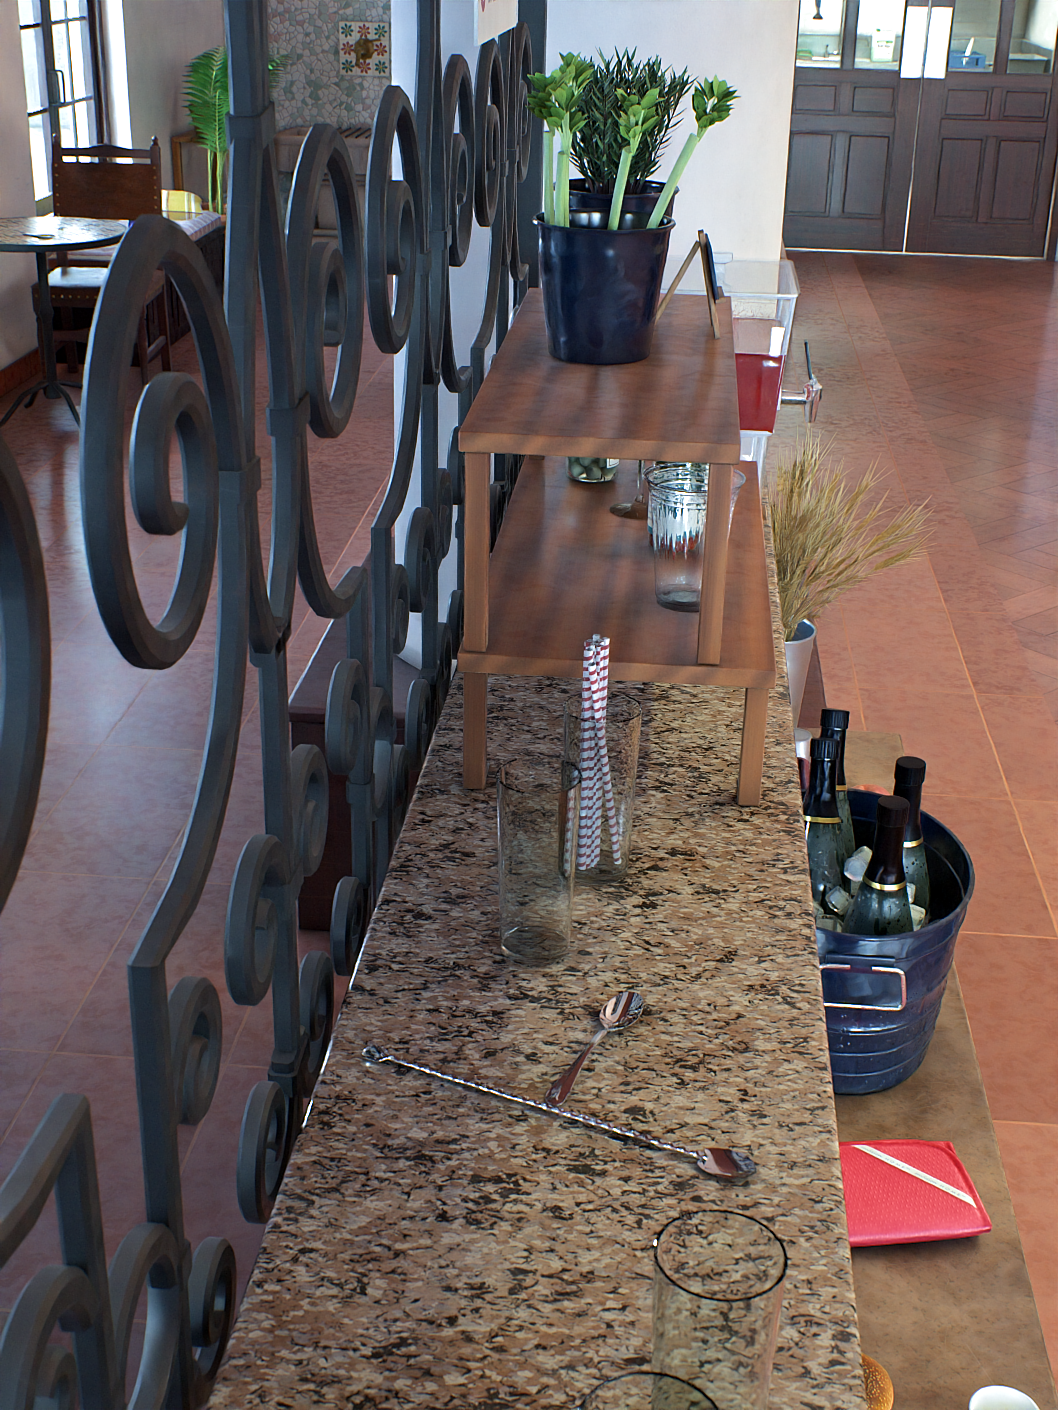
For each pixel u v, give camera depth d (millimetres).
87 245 6429
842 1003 1951
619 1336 992
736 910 1424
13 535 653
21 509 651
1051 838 3939
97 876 3687
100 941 3455
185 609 895
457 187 1873
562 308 1686
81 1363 818
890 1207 1818
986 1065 3145
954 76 10518
